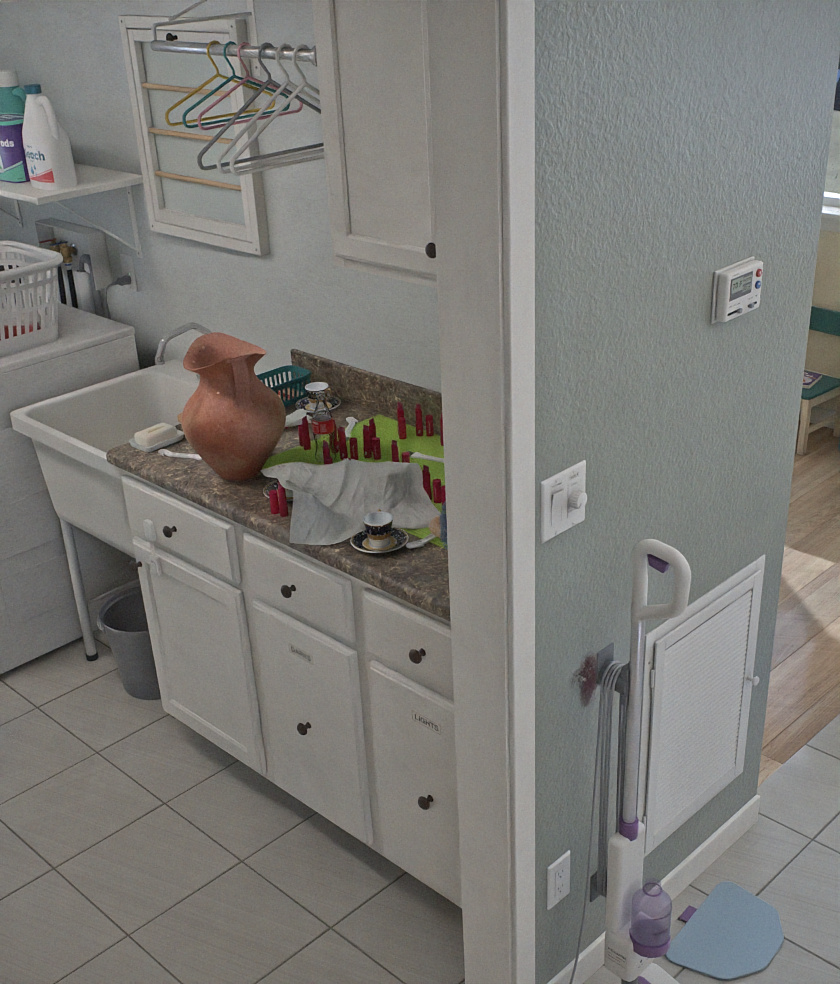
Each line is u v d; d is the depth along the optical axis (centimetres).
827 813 308.9
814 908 280.5
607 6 171.9
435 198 177.5
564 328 188.2
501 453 186.9
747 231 217.6
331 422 287.4
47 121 339.4
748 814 301.5
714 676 262.6
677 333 211.7
